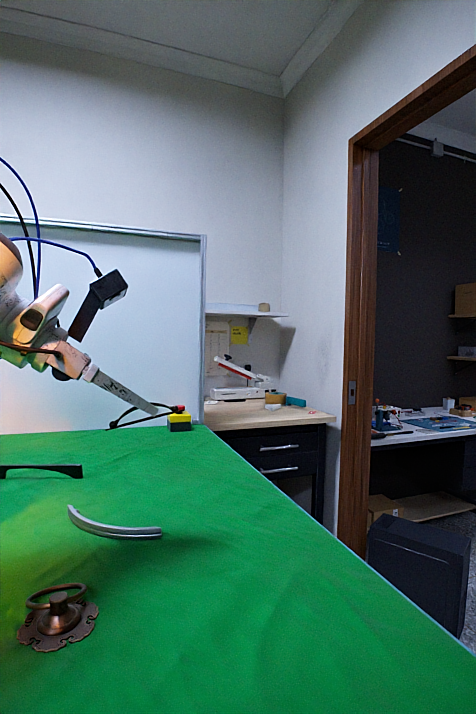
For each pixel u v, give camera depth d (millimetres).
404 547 1569
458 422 2162
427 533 1601
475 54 1035
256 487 788
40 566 495
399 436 1844
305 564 516
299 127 2013
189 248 1325
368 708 305
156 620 405
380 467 2551
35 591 444
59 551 532
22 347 449
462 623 1551
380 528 1646
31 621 394
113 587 458
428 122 2474
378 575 492
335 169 1706
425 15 1205
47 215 1775
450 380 2742
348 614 419
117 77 1850
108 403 1257
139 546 553
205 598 443
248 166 2117
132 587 460
